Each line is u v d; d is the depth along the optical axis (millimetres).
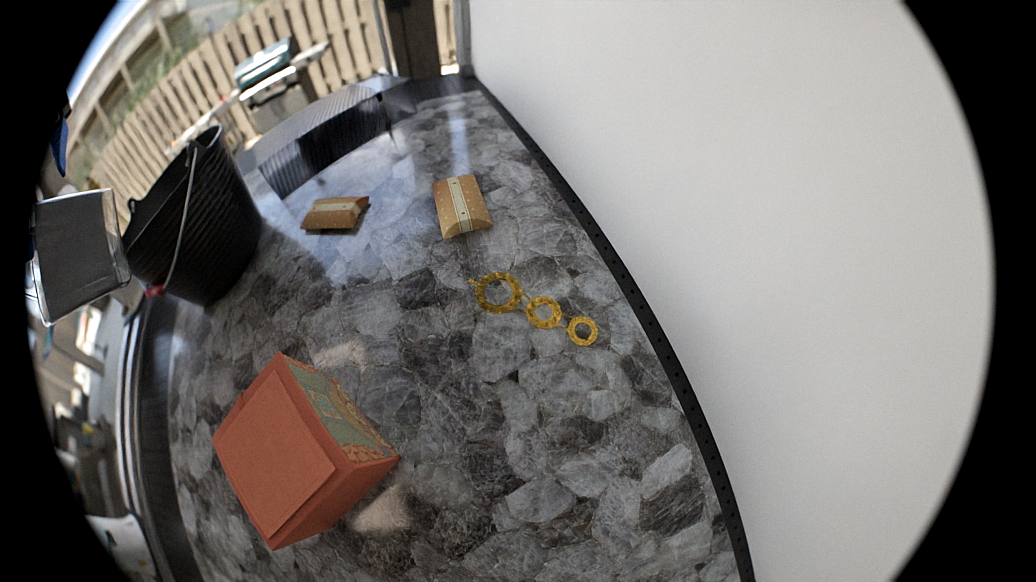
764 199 144
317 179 473
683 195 228
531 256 375
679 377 293
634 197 303
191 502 135
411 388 286
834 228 92
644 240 312
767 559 118
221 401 244
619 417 272
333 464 152
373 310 332
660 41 163
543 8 281
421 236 391
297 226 407
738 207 171
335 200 408
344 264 366
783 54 73
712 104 153
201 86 1327
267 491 127
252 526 161
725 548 168
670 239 267
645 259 322
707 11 103
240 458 136
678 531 196
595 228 403
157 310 303
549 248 382
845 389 88
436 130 541
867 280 71
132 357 197
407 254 375
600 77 264
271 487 130
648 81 204
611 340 317
